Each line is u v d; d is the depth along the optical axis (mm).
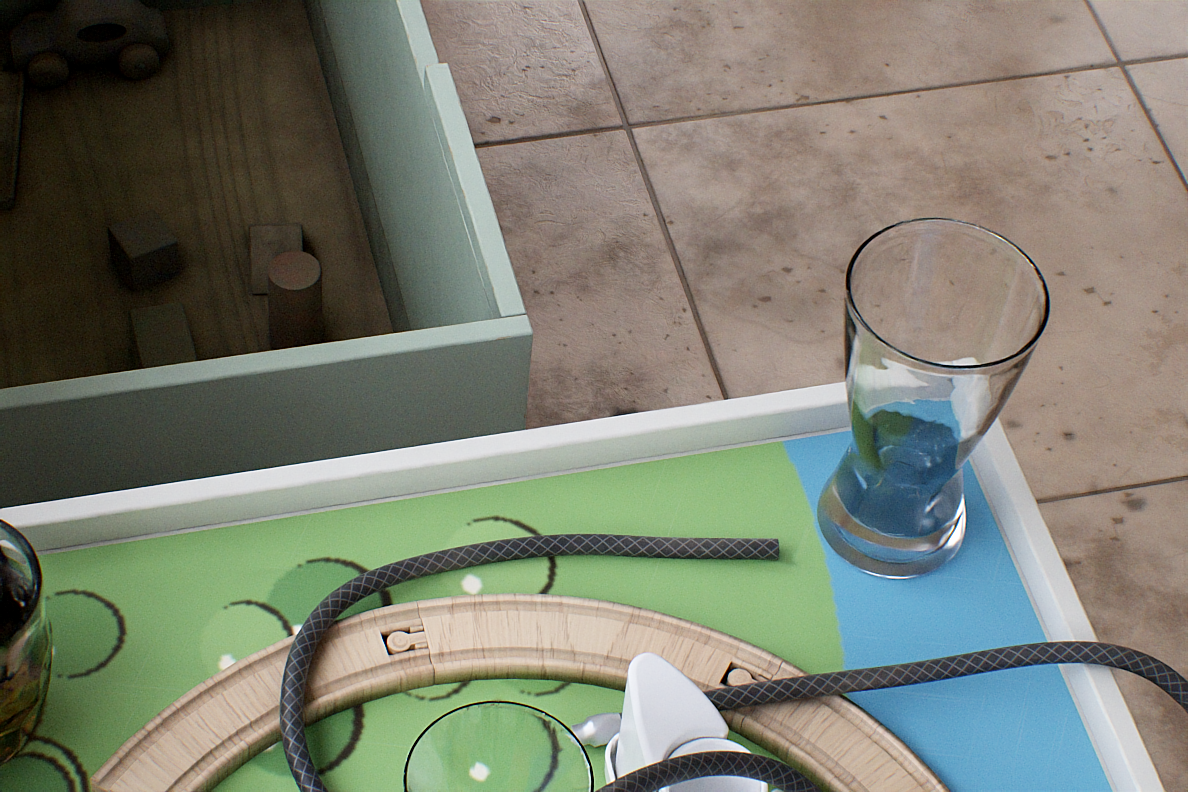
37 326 2055
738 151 2302
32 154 2172
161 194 2153
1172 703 1962
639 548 1283
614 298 2183
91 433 1591
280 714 1199
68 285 2084
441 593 1269
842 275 2216
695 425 1320
